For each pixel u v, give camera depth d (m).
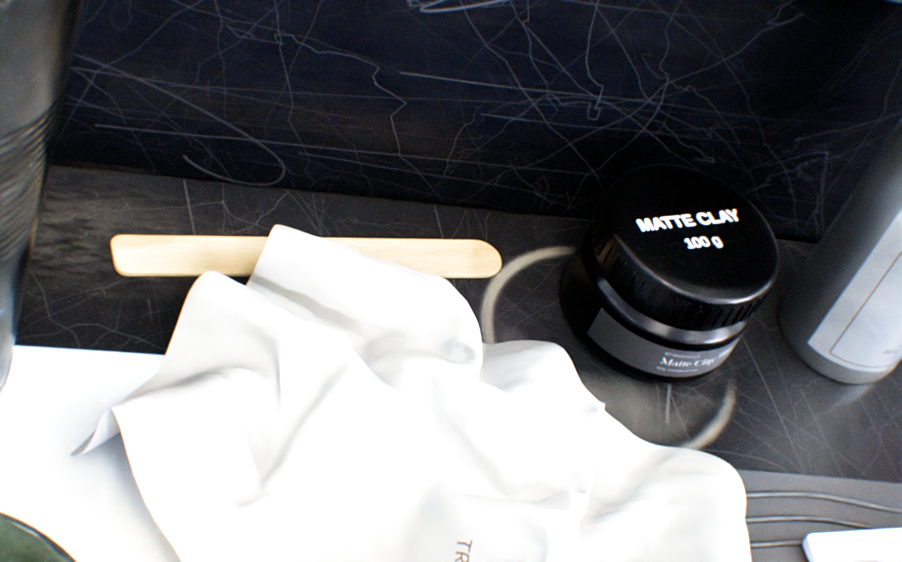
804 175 0.741
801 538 0.656
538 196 0.725
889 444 0.706
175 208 0.672
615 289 0.670
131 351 0.622
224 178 0.690
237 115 0.666
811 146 0.728
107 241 0.651
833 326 0.702
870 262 0.679
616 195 0.673
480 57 0.663
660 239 0.665
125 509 0.576
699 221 0.678
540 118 0.692
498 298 0.692
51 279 0.632
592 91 0.685
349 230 0.692
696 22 0.666
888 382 0.729
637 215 0.670
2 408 0.587
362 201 0.704
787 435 0.692
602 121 0.698
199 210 0.675
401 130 0.685
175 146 0.673
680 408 0.684
